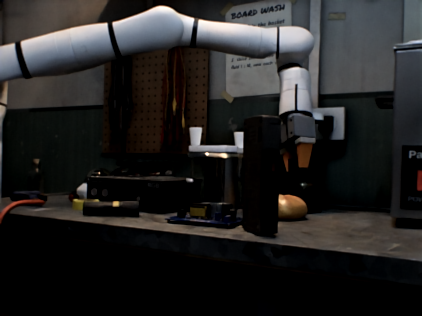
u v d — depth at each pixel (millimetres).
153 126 1328
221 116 1239
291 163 931
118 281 1409
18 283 1626
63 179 1521
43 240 786
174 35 882
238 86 1212
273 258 549
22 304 1616
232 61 1221
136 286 1376
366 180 1058
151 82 1332
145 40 878
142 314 1365
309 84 930
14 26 1640
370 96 1054
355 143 1070
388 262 487
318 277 558
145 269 1301
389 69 1036
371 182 1053
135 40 877
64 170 1519
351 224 737
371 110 1053
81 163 1483
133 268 1381
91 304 1462
